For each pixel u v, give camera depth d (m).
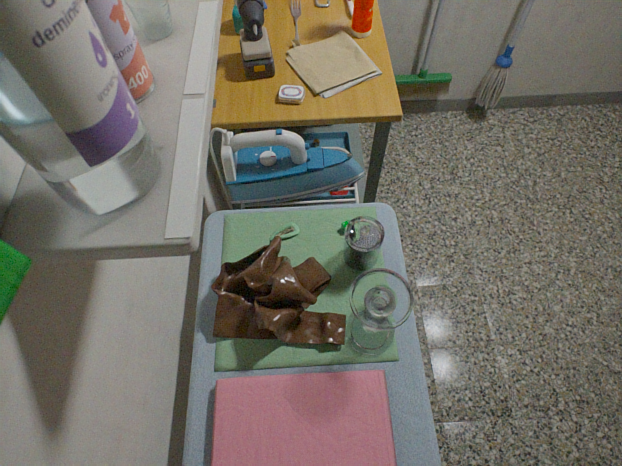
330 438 0.600
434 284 1.679
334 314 0.698
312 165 0.816
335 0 1.114
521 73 1.989
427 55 1.787
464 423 1.419
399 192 1.910
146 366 0.586
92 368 0.443
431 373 1.504
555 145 2.044
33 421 0.347
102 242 0.311
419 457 0.604
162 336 0.655
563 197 1.887
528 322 1.595
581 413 1.432
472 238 1.784
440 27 1.755
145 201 0.330
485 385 1.481
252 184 0.805
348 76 0.943
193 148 0.356
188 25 0.446
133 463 0.529
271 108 0.911
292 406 0.620
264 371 0.668
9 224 0.320
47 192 0.335
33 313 0.354
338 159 0.823
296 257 0.770
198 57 0.417
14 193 0.338
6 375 0.319
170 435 0.667
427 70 1.857
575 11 1.726
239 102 0.921
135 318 0.558
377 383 0.638
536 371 1.503
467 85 2.035
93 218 0.322
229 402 0.624
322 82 0.938
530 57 1.912
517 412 1.435
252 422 0.610
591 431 1.403
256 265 0.688
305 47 1.001
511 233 1.795
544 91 2.096
